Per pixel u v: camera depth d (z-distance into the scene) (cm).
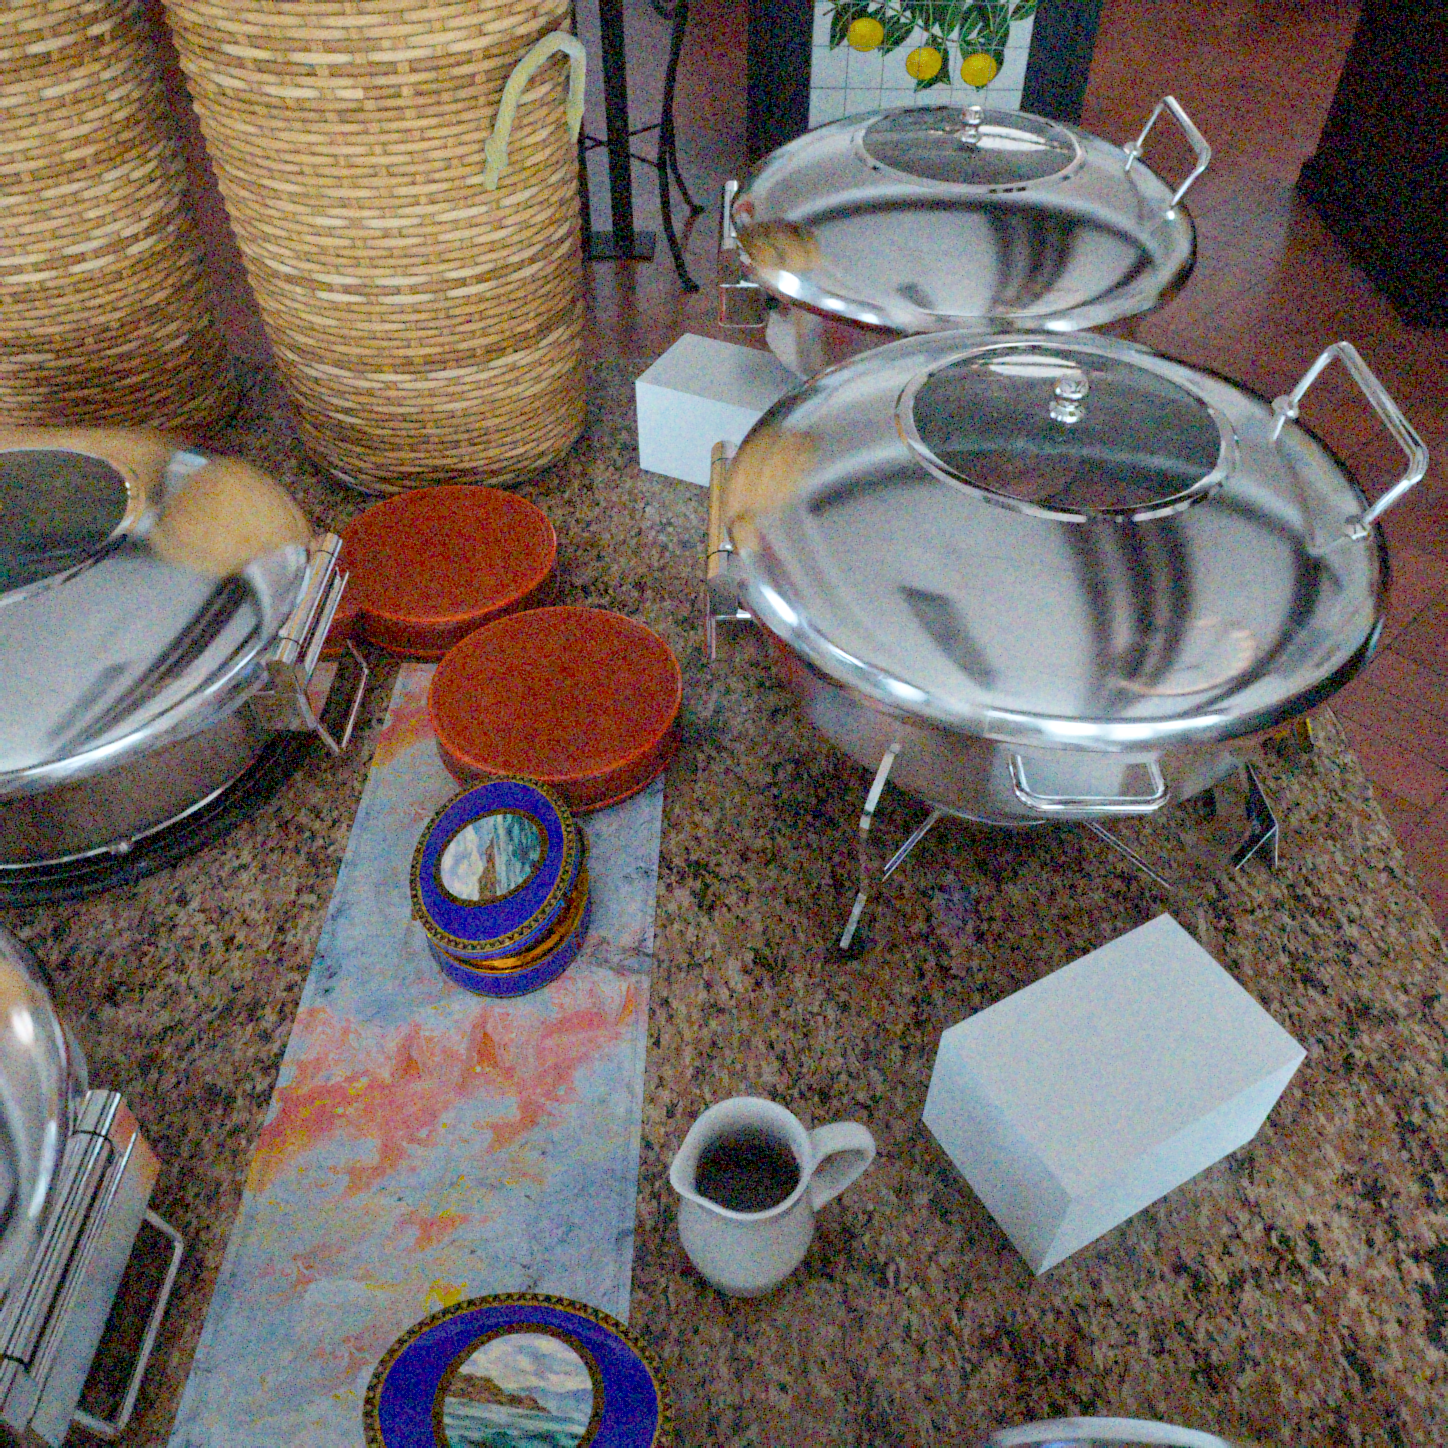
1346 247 382.2
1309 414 312.8
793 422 79.8
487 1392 59.7
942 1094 72.4
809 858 91.2
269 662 86.9
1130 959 73.0
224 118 100.3
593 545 118.5
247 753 93.5
